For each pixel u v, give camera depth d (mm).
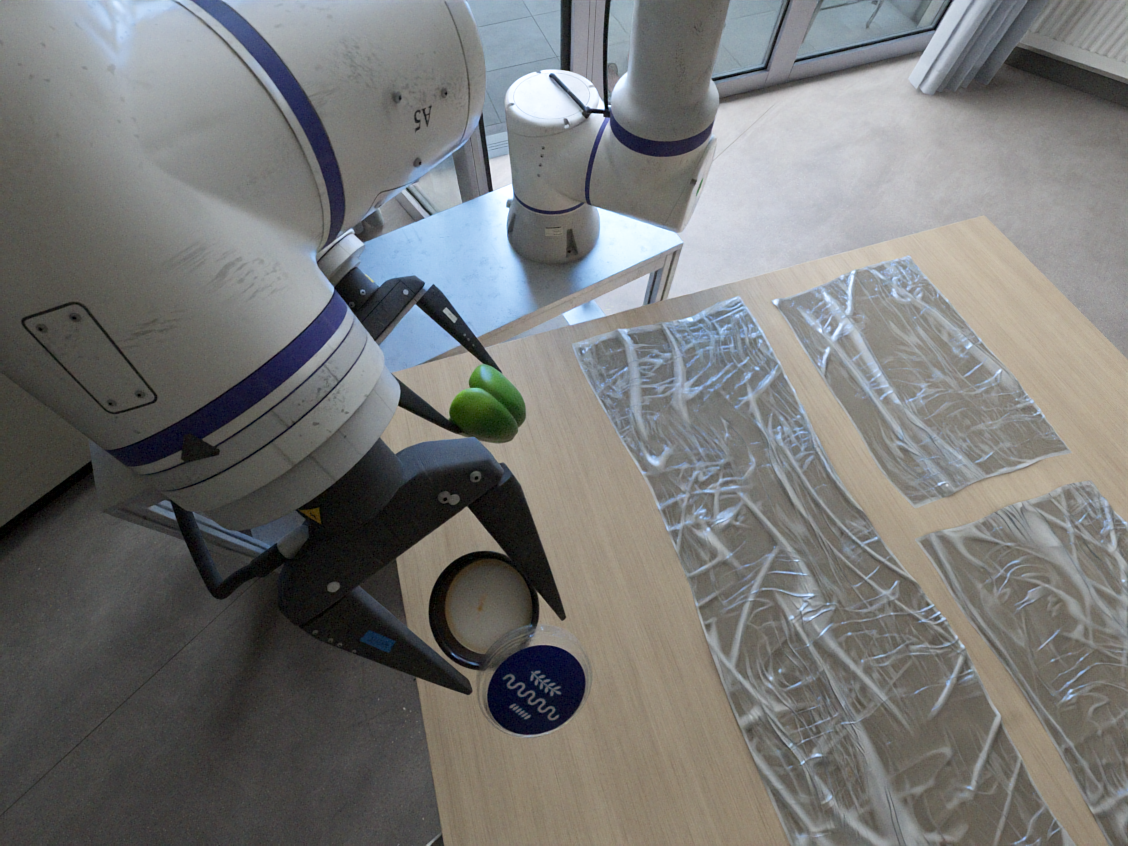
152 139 141
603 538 665
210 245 152
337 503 218
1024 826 522
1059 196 1985
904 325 807
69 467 1415
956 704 571
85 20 133
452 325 582
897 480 692
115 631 1338
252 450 170
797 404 747
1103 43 2082
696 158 768
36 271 130
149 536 1451
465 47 235
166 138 143
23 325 136
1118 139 2128
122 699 1265
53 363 143
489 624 348
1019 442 712
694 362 784
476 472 251
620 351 796
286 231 181
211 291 152
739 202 2009
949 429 724
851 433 725
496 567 357
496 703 320
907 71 2376
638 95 705
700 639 608
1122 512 665
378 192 222
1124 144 2113
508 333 1007
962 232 894
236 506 184
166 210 143
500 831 529
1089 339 788
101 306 138
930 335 797
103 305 138
